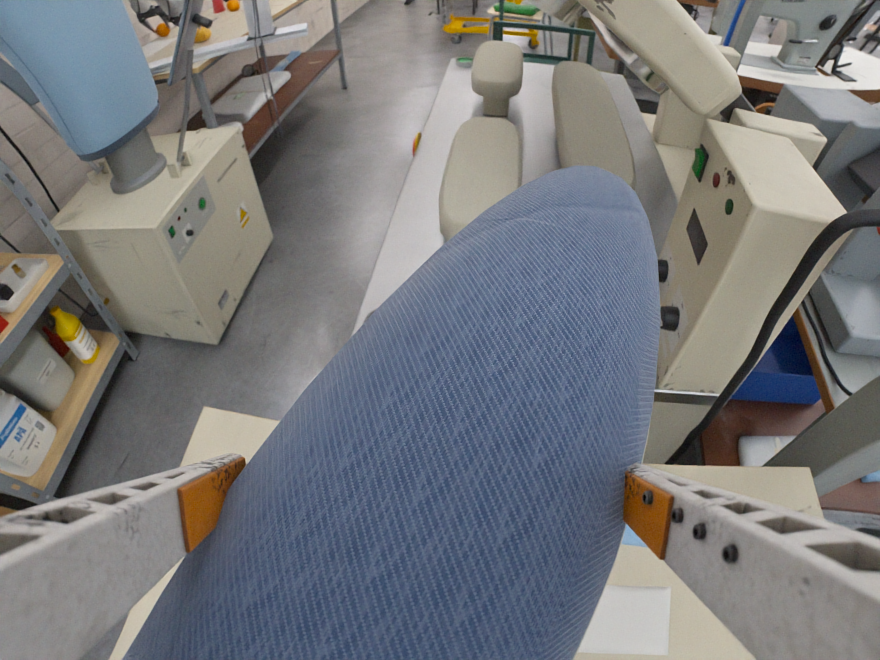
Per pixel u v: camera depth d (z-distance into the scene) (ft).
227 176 4.855
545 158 2.559
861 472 1.358
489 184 1.872
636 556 1.260
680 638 1.078
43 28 2.775
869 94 4.194
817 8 4.144
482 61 2.797
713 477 1.393
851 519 2.993
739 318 1.256
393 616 0.217
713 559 0.185
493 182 1.880
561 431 0.293
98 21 3.061
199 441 1.553
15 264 3.600
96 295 4.339
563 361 0.332
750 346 1.340
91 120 3.333
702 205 1.295
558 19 1.071
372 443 0.295
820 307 2.077
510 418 0.301
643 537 0.261
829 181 2.096
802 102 2.222
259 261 5.926
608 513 0.276
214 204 4.682
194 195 4.288
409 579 0.231
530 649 0.212
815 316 2.140
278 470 0.292
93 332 4.932
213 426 1.592
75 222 4.000
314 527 0.256
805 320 2.125
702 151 1.262
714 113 1.316
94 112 3.316
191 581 0.241
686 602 1.144
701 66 1.018
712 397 1.589
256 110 6.886
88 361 4.588
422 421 0.303
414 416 0.306
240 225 5.318
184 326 4.950
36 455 3.740
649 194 2.346
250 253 5.660
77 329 4.312
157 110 4.134
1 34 2.742
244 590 0.229
